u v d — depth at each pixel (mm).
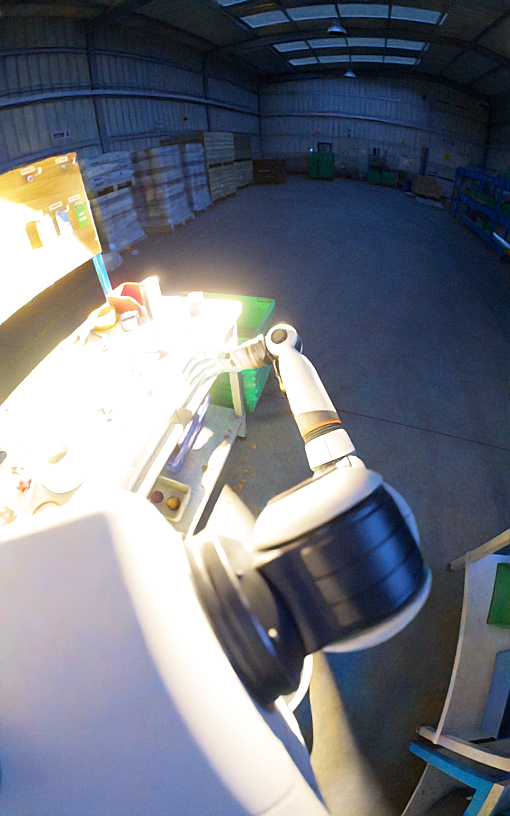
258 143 11091
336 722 704
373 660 861
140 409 715
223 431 1413
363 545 126
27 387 812
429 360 1992
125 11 1584
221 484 1448
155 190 4158
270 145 11406
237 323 1675
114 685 60
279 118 10113
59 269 847
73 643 68
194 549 136
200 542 141
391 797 387
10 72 1458
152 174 3925
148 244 4251
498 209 3653
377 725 665
